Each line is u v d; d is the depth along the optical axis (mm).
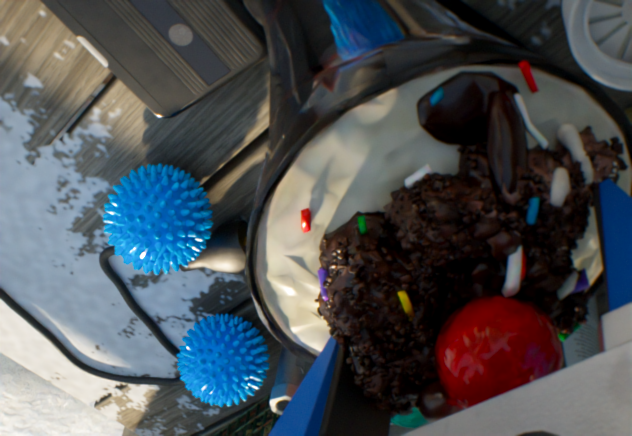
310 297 163
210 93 422
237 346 566
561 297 136
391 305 136
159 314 627
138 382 696
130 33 405
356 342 142
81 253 596
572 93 132
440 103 131
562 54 379
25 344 708
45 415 1332
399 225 130
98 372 705
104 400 748
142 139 498
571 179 129
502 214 127
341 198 146
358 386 162
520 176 125
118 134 500
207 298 598
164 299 611
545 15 367
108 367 702
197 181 512
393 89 133
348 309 141
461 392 130
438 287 140
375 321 141
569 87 131
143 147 502
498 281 132
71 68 470
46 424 1352
